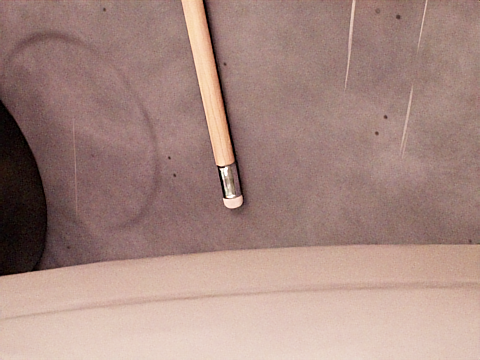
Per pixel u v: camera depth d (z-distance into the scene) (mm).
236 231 347
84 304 55
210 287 55
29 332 53
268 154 322
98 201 385
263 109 315
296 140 313
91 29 346
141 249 382
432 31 268
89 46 351
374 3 275
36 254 416
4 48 379
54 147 387
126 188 372
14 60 379
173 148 347
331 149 306
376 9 276
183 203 357
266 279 56
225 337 51
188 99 333
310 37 293
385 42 278
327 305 53
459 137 277
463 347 50
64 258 415
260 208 335
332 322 52
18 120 393
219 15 310
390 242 308
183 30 321
